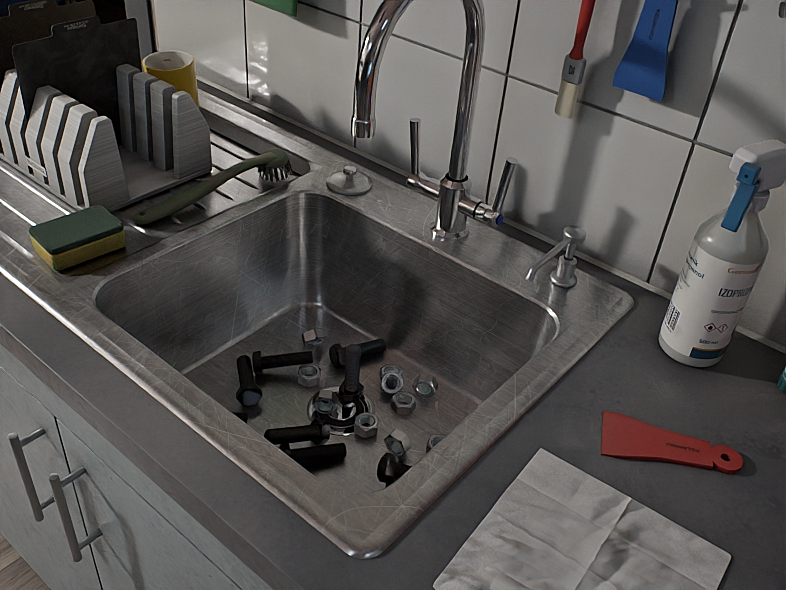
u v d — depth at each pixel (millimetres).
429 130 1102
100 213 968
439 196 1007
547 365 841
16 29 1068
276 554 634
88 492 996
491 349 1010
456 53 1015
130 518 926
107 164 992
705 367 861
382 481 903
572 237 919
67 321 840
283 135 1239
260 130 1248
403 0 744
